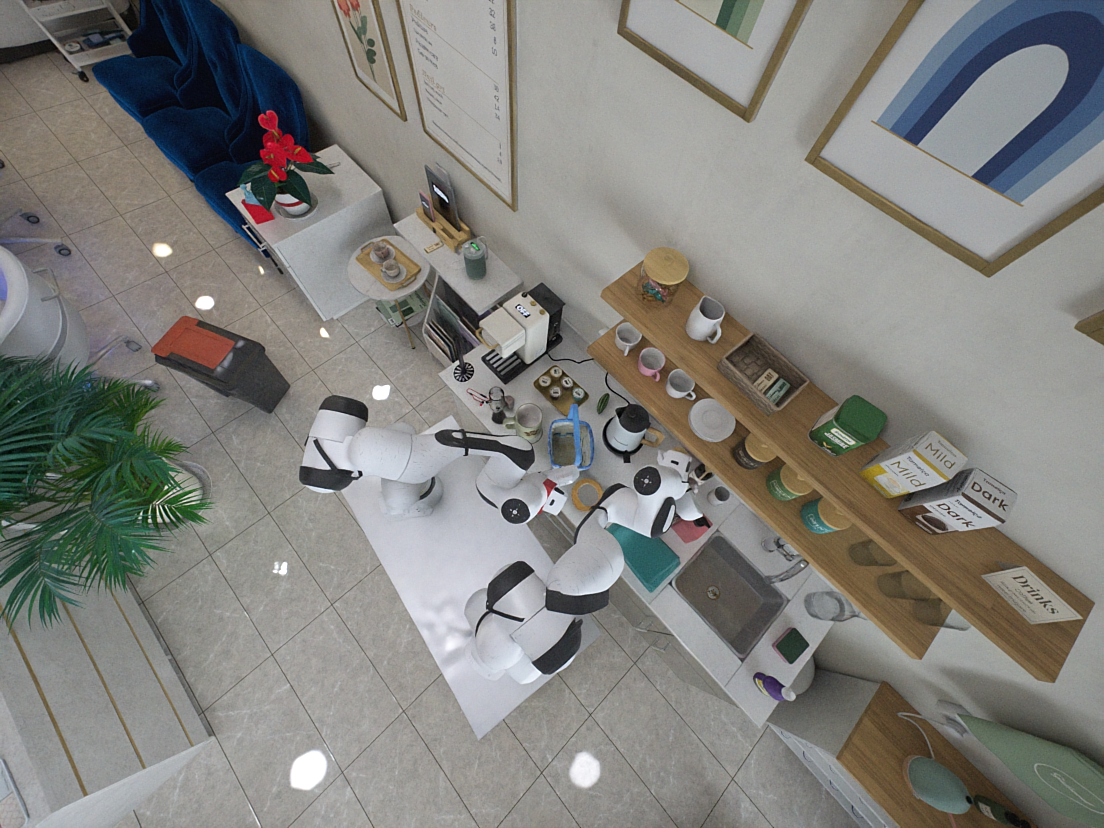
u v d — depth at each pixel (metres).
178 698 1.967
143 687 1.864
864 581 1.176
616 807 2.000
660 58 0.862
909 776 1.568
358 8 1.567
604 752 2.074
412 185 2.191
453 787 1.990
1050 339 0.705
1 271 2.142
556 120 1.192
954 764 1.622
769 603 1.619
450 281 1.894
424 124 1.703
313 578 2.287
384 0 1.448
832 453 1.003
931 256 0.746
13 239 2.815
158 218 3.140
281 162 2.117
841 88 0.701
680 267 1.057
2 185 3.151
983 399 0.825
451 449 1.029
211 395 2.647
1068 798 1.243
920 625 1.143
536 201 1.489
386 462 0.960
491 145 1.463
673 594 1.525
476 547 1.568
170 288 2.922
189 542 2.320
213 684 2.087
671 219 1.105
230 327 2.837
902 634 1.131
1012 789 1.548
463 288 1.884
